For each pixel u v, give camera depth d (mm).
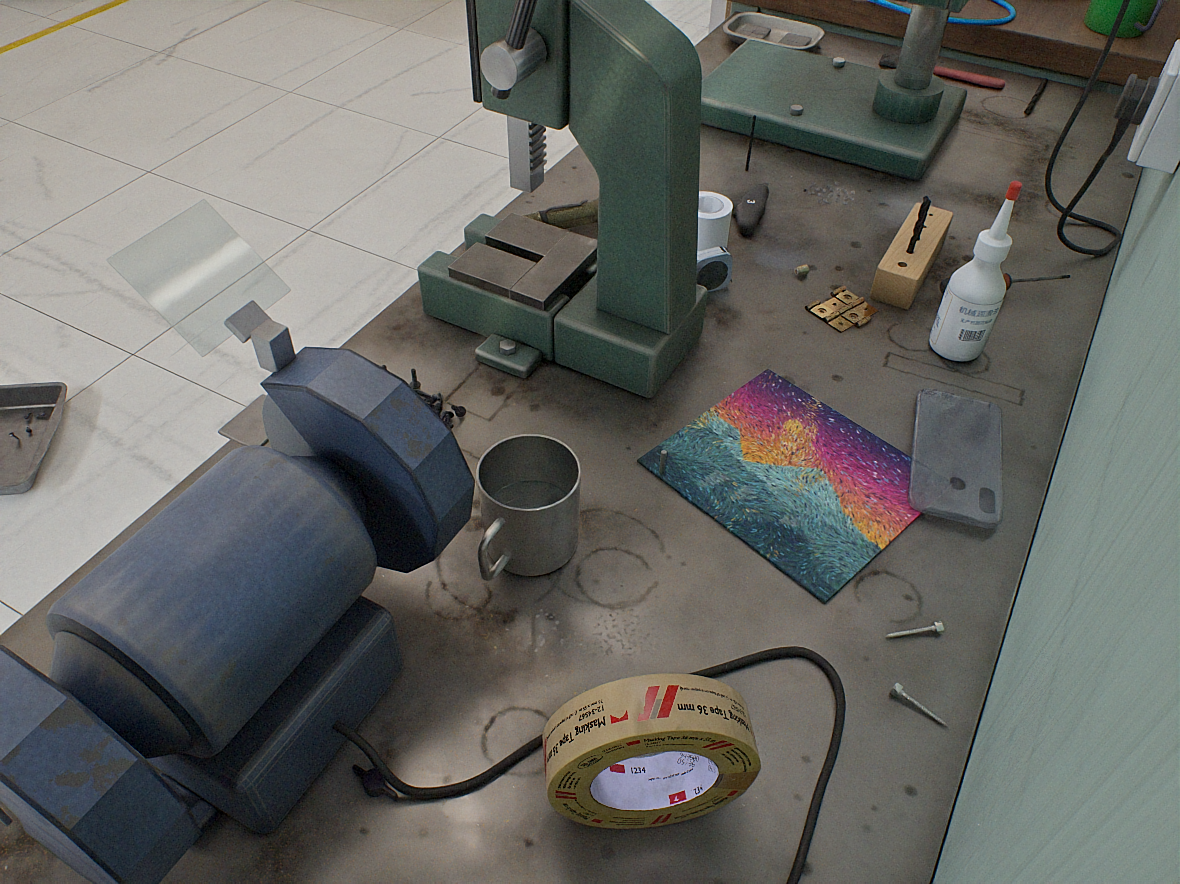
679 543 776
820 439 858
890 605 735
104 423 2003
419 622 719
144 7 3573
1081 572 528
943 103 1255
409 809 618
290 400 596
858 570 755
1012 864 413
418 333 963
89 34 3394
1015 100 1348
